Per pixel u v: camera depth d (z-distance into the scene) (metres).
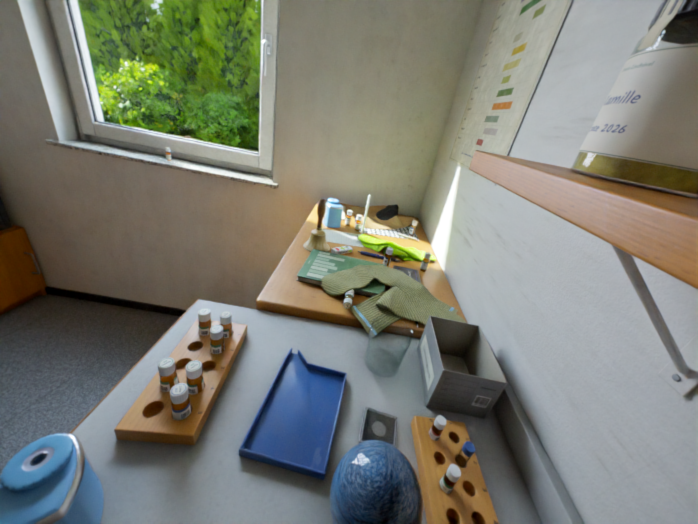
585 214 0.146
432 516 0.316
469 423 0.448
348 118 1.186
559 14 0.528
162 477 0.321
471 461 0.376
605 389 0.317
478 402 0.444
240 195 1.364
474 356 0.531
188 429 0.349
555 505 0.334
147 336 1.549
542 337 0.423
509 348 0.494
